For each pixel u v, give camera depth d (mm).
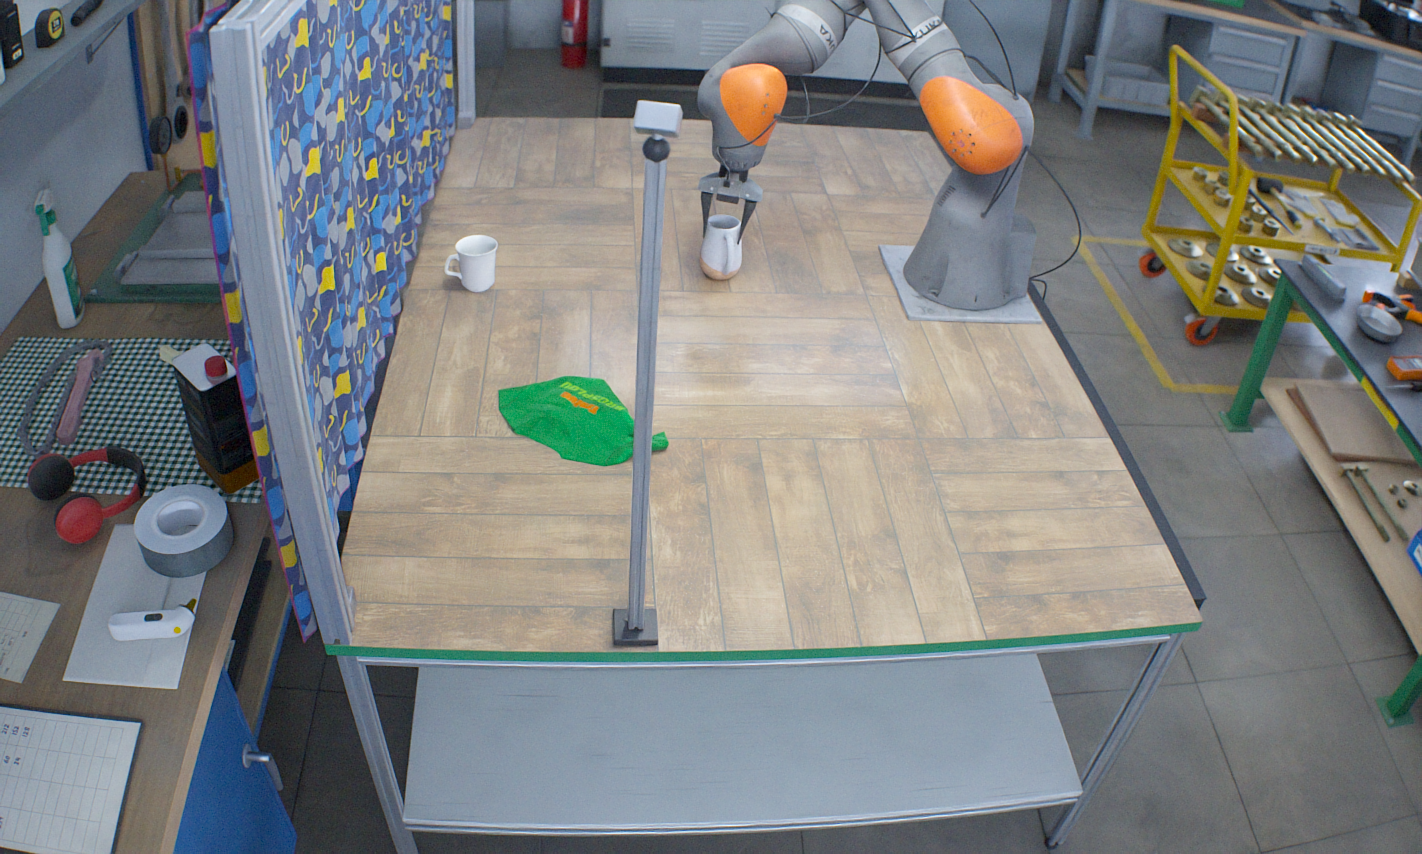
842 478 1761
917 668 2059
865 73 5035
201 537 1350
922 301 2205
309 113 1343
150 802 1061
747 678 2019
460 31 2668
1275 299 2906
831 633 1491
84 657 1211
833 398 1935
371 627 1434
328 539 1299
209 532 1360
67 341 1768
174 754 1121
